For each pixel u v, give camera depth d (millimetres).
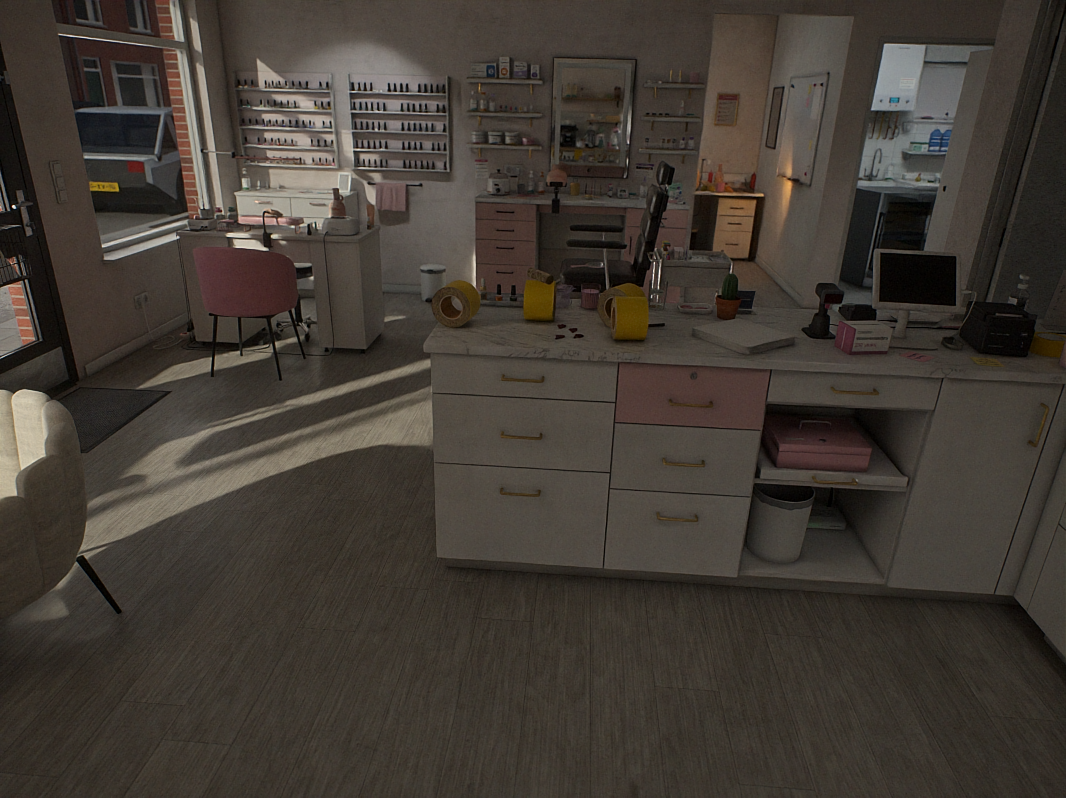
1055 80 3223
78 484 2161
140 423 3788
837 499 3002
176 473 3304
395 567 2687
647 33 5508
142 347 4902
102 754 1901
